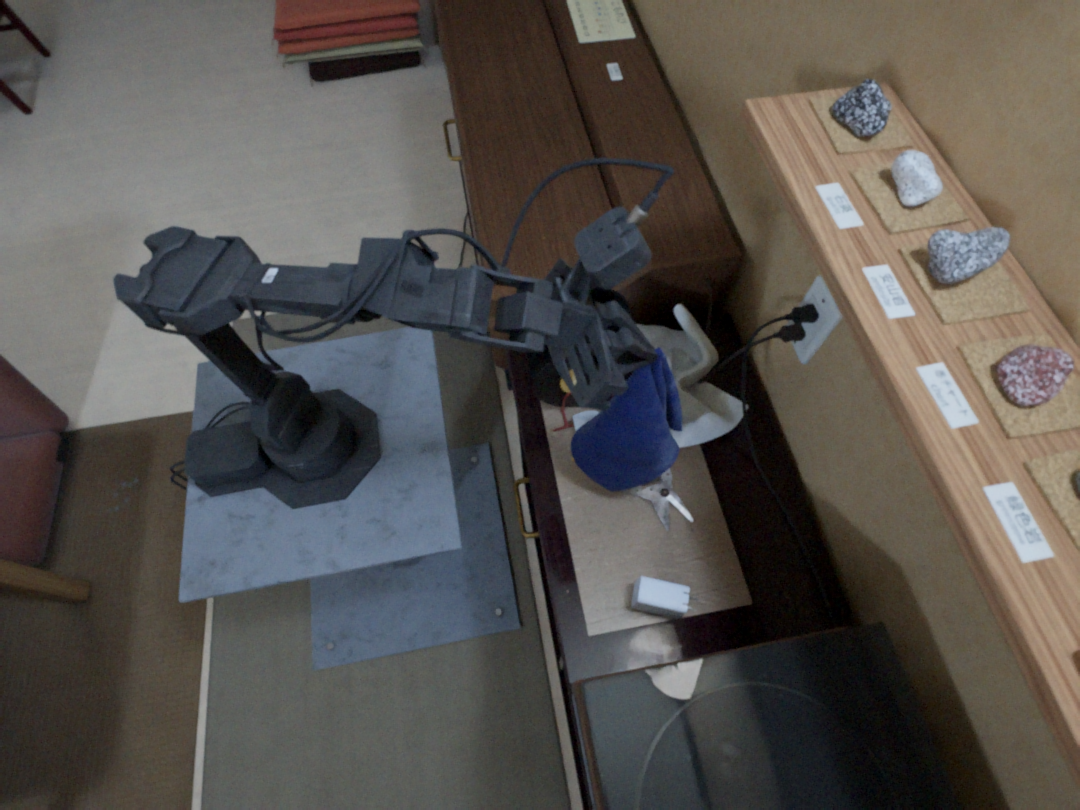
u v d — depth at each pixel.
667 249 0.926
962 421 0.404
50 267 2.054
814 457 0.842
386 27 2.322
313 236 2.099
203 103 2.454
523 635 1.471
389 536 0.877
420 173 2.237
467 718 1.388
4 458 1.612
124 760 1.357
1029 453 0.393
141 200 2.198
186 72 2.555
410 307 0.440
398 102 2.433
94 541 1.597
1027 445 0.396
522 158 1.092
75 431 1.752
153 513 1.632
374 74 2.523
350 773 1.339
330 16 2.257
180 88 2.504
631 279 0.928
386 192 2.194
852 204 0.500
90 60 2.612
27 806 1.316
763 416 0.921
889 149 0.529
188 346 1.891
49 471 1.625
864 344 0.447
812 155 0.528
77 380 1.839
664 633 0.778
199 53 2.618
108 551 1.584
